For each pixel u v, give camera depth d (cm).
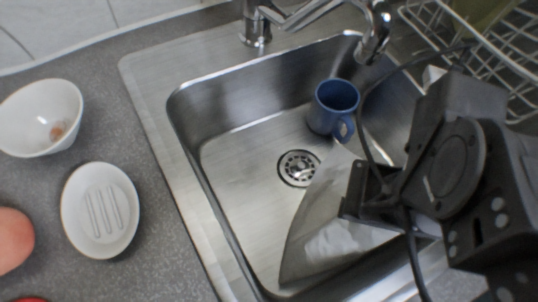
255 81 50.6
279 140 59.3
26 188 35.3
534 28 55.9
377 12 22.9
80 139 38.9
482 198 12.6
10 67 43.4
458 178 13.3
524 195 10.4
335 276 47.5
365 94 30.6
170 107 43.0
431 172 16.2
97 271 31.6
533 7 58.7
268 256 49.1
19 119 35.4
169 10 49.7
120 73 43.9
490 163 12.7
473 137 12.9
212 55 46.5
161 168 37.3
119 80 43.7
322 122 55.9
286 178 55.3
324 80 54.9
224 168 55.9
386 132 56.6
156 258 32.8
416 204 16.9
